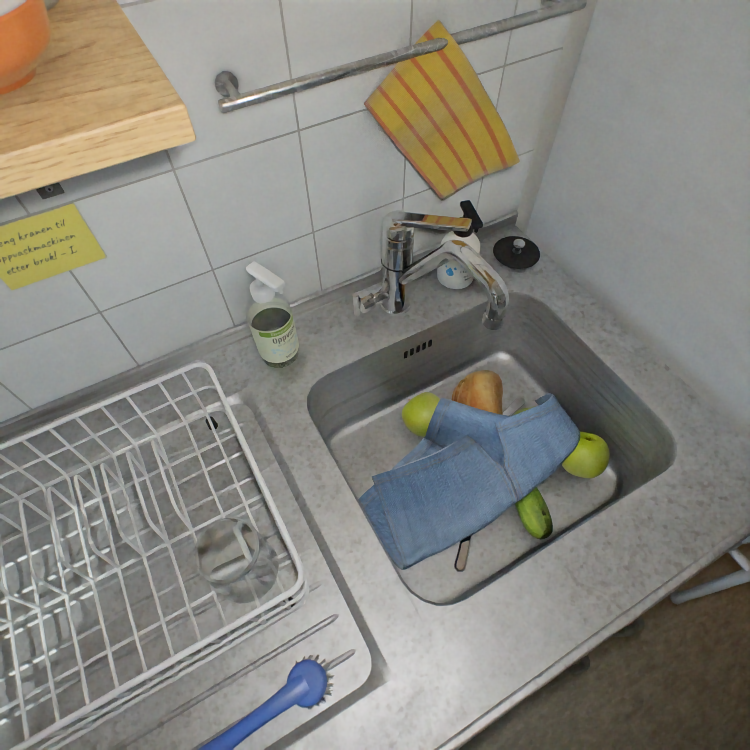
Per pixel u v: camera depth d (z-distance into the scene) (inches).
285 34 19.51
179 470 26.68
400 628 22.14
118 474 25.54
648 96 24.92
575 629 22.04
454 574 29.49
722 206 23.99
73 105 10.84
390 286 30.15
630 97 25.78
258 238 26.19
